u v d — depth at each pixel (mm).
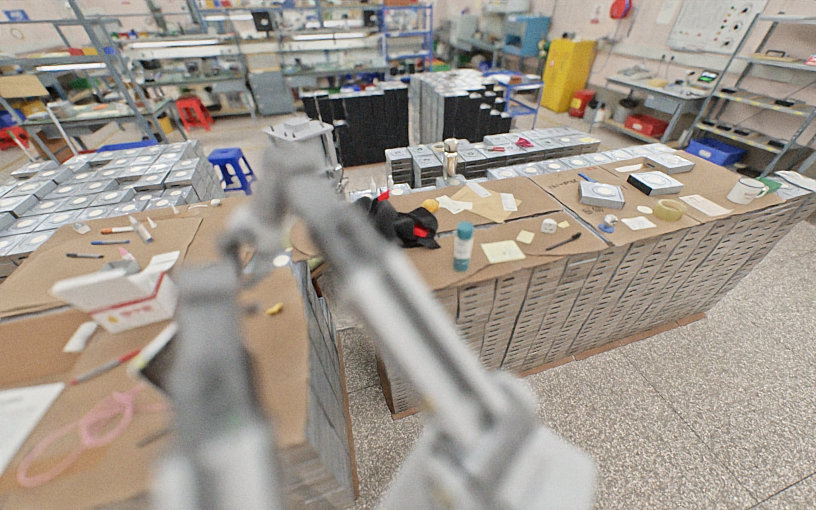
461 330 1229
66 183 1835
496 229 1192
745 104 3347
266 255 489
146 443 639
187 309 354
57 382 744
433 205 1278
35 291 967
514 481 371
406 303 370
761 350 1827
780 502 1286
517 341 1458
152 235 1186
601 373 1731
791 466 1382
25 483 588
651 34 4118
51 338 838
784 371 1725
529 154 2019
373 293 381
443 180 1523
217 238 418
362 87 5905
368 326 403
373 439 1490
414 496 470
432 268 1026
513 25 6129
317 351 1106
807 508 1270
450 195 1400
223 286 382
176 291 356
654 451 1435
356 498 1312
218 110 5221
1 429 661
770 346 1847
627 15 4372
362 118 3504
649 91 3698
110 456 621
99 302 781
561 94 5205
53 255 1100
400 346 371
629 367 1756
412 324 385
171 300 915
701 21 3563
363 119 3516
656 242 1252
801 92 2942
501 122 3517
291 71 4934
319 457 824
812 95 2880
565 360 1788
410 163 1994
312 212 403
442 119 3287
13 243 1390
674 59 3869
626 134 4604
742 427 1508
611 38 4572
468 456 359
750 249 1606
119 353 804
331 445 1025
